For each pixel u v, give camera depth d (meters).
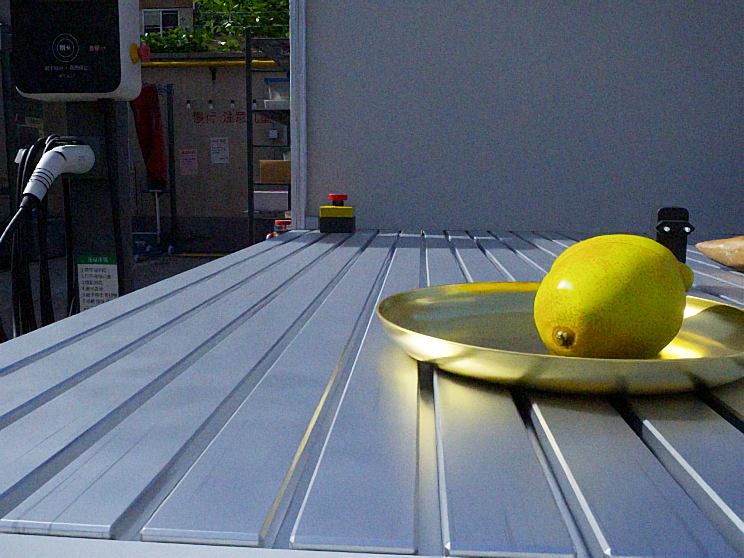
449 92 1.437
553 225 1.462
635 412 0.323
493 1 1.403
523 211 1.463
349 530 0.210
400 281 0.729
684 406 0.328
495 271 0.815
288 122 3.575
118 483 0.241
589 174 1.441
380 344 0.450
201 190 7.679
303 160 1.451
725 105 1.399
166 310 0.560
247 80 2.875
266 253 0.995
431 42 1.424
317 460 0.292
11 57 7.358
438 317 0.517
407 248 1.082
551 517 0.219
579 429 0.297
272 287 0.683
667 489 0.239
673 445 0.279
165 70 7.507
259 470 0.253
